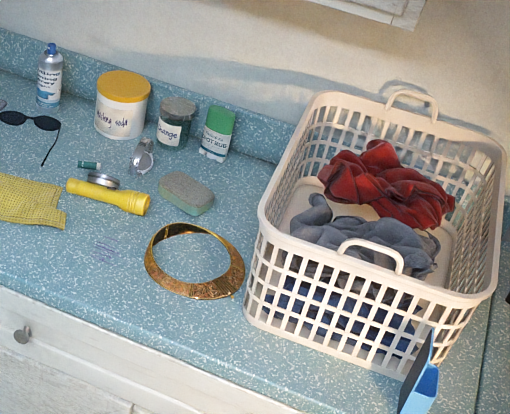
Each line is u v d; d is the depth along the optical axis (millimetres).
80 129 1807
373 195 1470
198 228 1570
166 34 1764
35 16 1875
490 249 1314
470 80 1555
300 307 1381
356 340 1387
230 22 1689
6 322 1551
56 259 1475
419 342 1280
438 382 1257
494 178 1502
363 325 1387
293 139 1466
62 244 1508
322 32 1621
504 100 1550
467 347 1433
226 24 1695
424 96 1568
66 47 1888
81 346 1500
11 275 1433
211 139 1752
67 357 1524
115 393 1524
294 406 1322
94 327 1447
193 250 1541
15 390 1653
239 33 1694
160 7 1735
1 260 1455
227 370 1339
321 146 1724
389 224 1387
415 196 1483
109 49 1843
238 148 1810
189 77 1800
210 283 1458
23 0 1865
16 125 1785
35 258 1470
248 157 1805
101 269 1469
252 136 1778
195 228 1572
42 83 1787
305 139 1652
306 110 1551
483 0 1468
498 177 1472
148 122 1864
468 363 1404
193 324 1393
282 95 1732
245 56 1717
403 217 1477
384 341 1388
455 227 1658
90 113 1862
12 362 1601
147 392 1485
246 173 1757
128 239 1542
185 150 1795
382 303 1264
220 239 1548
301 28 1634
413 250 1340
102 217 1582
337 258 1233
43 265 1458
